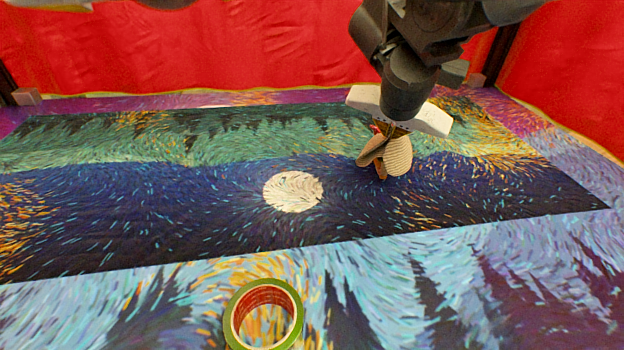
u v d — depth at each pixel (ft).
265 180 1.847
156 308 1.199
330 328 1.161
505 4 0.668
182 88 2.842
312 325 1.168
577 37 2.398
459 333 1.164
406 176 1.928
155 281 1.291
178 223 1.549
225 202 1.683
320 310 1.216
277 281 1.155
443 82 1.224
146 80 2.680
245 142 2.178
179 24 2.520
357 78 3.113
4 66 2.391
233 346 0.967
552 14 2.524
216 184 1.801
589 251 1.504
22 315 1.159
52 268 1.320
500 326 1.191
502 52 2.997
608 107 2.232
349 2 2.596
